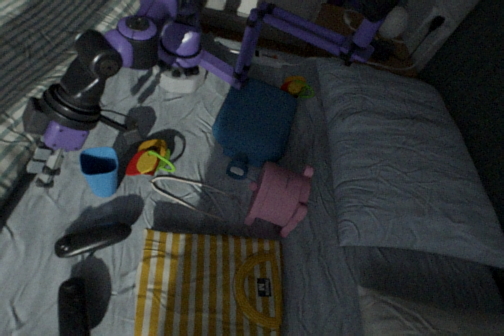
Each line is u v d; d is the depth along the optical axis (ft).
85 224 2.011
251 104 2.760
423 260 2.521
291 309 2.042
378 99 2.845
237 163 2.376
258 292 1.903
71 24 2.652
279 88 3.013
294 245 2.302
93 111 1.328
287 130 2.747
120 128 1.494
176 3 1.533
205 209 2.281
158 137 2.538
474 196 2.512
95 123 1.341
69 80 1.238
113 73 1.239
